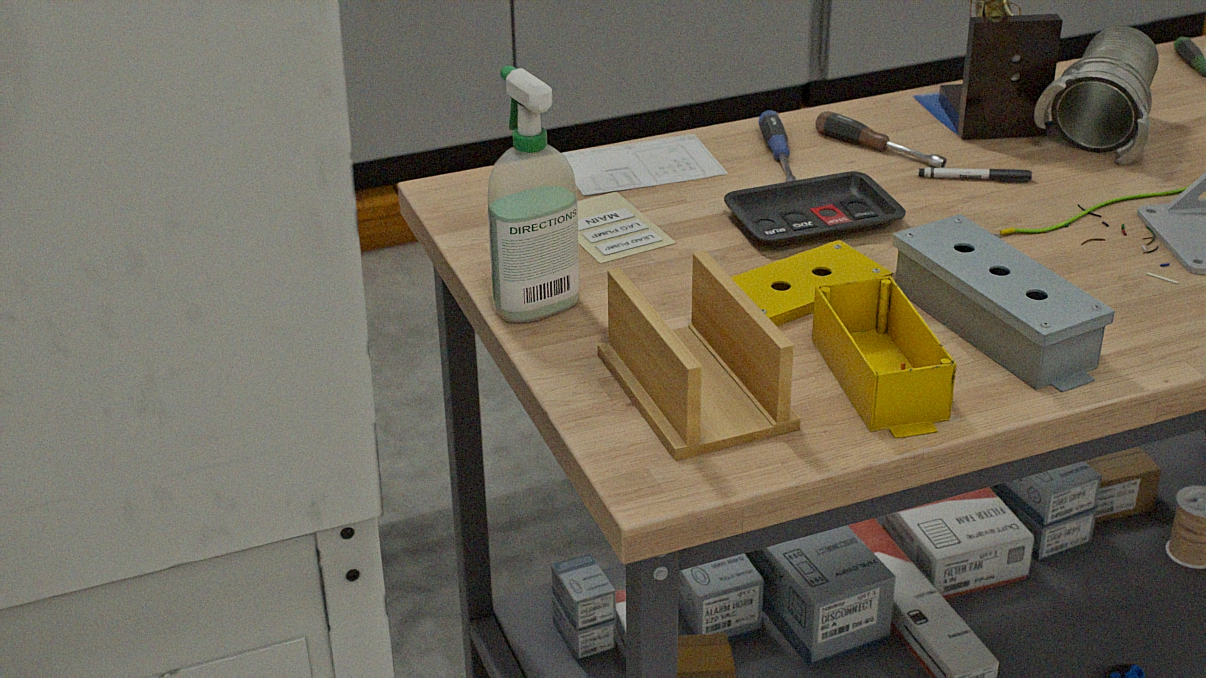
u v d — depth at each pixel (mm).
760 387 1576
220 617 1348
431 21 3519
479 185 2030
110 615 1307
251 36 1049
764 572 2326
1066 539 2449
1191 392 1643
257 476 1247
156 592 1312
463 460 2208
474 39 3577
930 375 1547
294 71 1073
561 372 1665
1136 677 2215
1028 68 2070
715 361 1656
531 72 3668
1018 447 1588
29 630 1285
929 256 1718
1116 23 4222
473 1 3532
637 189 2014
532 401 1646
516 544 2818
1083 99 2132
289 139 1099
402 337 3401
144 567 1255
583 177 2043
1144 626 2325
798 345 1702
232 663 1374
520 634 2331
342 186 1134
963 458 1567
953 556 2341
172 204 1094
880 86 4107
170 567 1265
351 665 1423
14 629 1280
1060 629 2322
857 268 1808
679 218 1947
